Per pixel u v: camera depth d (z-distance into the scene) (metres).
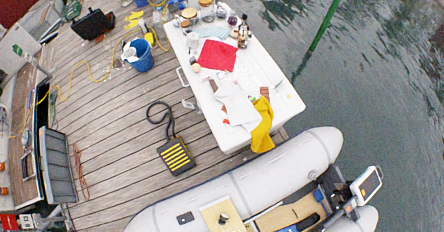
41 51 2.133
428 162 1.456
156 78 1.672
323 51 2.230
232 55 1.025
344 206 0.753
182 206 0.973
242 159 1.358
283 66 2.161
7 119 1.615
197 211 0.939
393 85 1.976
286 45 2.285
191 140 1.436
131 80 1.687
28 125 1.597
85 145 1.463
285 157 1.040
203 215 0.909
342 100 1.948
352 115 1.868
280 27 2.416
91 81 1.732
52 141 1.272
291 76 2.103
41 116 2.146
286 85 0.946
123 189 1.307
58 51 2.028
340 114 1.885
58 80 1.804
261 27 2.426
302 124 1.878
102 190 1.304
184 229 0.902
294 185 0.984
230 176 1.067
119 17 2.110
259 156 1.183
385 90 1.956
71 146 1.465
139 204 1.260
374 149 1.685
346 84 2.025
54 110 1.626
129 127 1.506
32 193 1.262
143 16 2.053
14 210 1.155
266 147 1.014
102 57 1.850
